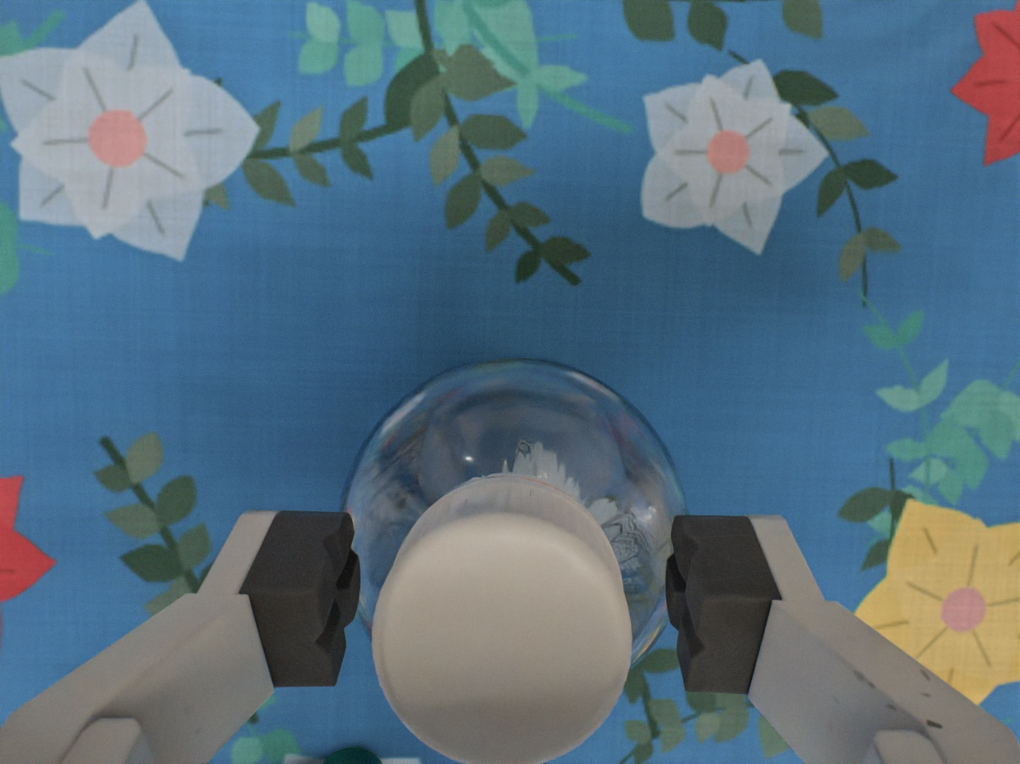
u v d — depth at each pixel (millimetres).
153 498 235
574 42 230
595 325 239
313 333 233
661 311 240
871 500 251
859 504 251
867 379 247
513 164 232
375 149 229
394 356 236
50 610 236
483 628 74
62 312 228
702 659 87
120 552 236
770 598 81
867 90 238
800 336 244
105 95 222
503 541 74
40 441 231
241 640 83
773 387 245
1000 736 64
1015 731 263
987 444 252
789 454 247
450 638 74
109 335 229
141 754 65
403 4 226
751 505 248
